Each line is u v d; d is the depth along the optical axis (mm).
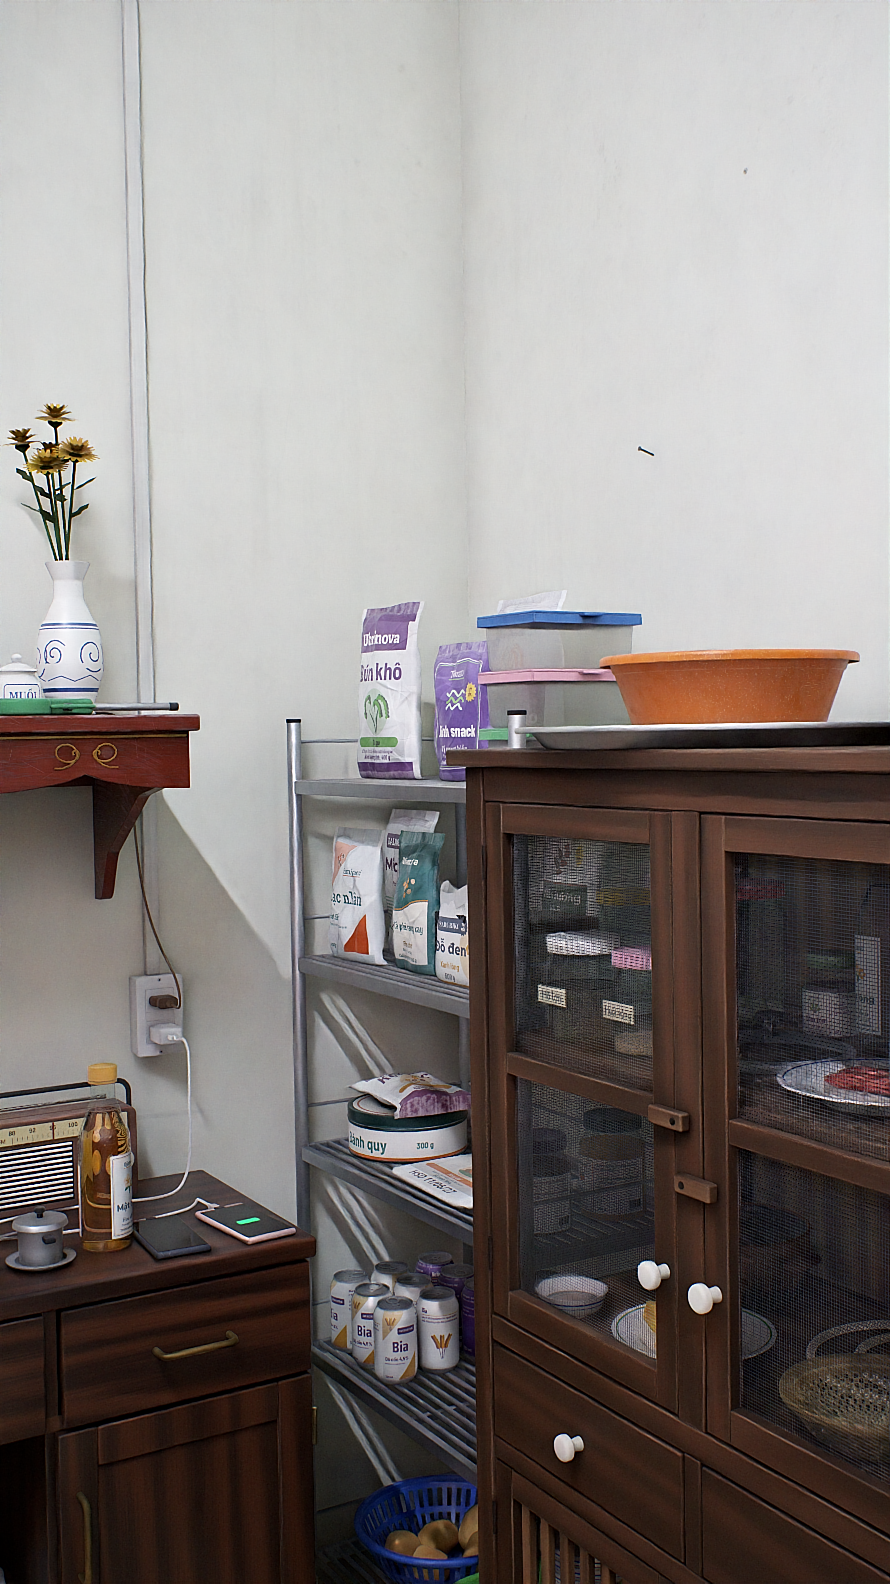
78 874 2418
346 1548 2629
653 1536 1647
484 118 2674
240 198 2532
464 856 2715
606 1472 1716
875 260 1934
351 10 2627
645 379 2325
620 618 2129
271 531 2572
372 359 2660
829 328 2003
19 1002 2375
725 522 2184
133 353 2432
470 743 2295
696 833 1553
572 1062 1772
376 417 2667
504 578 2666
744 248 2133
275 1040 2594
